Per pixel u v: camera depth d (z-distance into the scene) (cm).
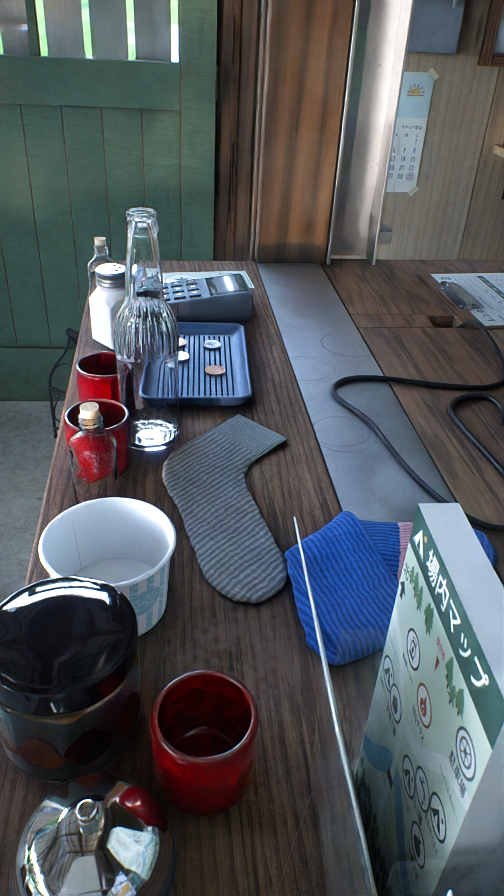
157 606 49.4
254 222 120.1
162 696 38.8
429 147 221.2
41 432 233.1
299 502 63.3
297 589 52.5
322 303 103.2
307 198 111.9
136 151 204.6
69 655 37.3
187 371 82.4
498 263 123.2
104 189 209.9
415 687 29.6
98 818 33.7
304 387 81.4
